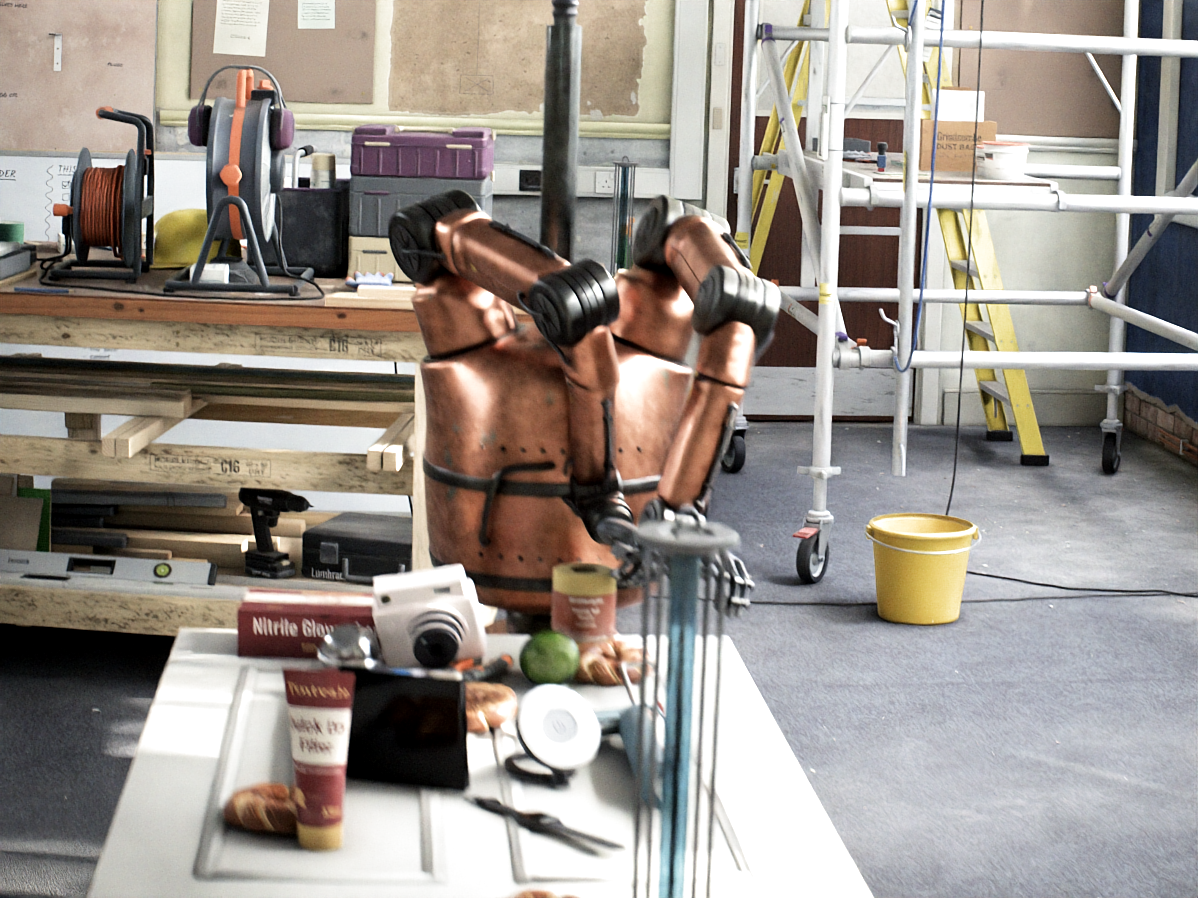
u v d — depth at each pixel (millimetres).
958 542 6454
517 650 3145
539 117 9585
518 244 3199
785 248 9820
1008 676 5955
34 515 5636
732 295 3067
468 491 3274
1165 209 7033
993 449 9375
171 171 7607
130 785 2470
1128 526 7917
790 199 9808
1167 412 9471
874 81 9818
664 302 3362
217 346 5345
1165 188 9450
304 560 5814
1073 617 6607
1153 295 9697
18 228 6029
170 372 6168
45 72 9181
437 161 5838
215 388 5836
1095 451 9399
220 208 5401
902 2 9330
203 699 2820
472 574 3289
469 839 2376
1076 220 9971
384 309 5311
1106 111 9944
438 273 3323
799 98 8872
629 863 2330
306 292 5563
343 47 9428
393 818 2427
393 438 5471
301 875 2227
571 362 3132
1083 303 8808
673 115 9619
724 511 7954
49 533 5702
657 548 1915
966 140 7504
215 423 7532
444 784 2517
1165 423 9513
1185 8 9375
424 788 2527
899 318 6844
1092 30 9907
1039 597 6820
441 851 2328
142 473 5443
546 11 9556
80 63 9201
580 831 2394
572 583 3103
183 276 5603
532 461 3245
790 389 9868
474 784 2560
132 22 9222
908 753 5265
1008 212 9922
